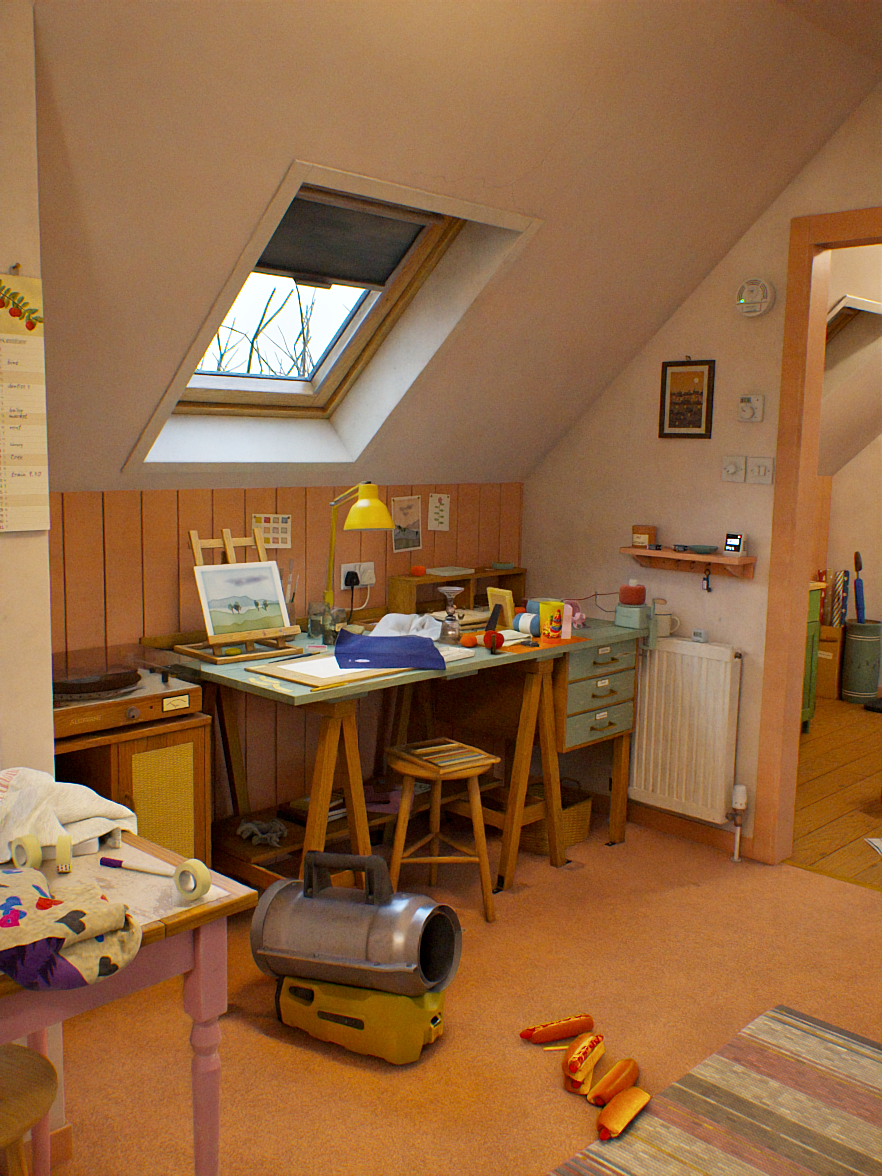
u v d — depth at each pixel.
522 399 3.904
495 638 3.362
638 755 4.076
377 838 3.971
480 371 3.613
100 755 2.811
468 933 3.248
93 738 2.730
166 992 2.869
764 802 3.824
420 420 3.682
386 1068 2.544
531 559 4.476
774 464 3.710
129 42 2.056
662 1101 2.431
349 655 3.234
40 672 2.058
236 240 2.602
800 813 4.373
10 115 1.907
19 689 2.032
